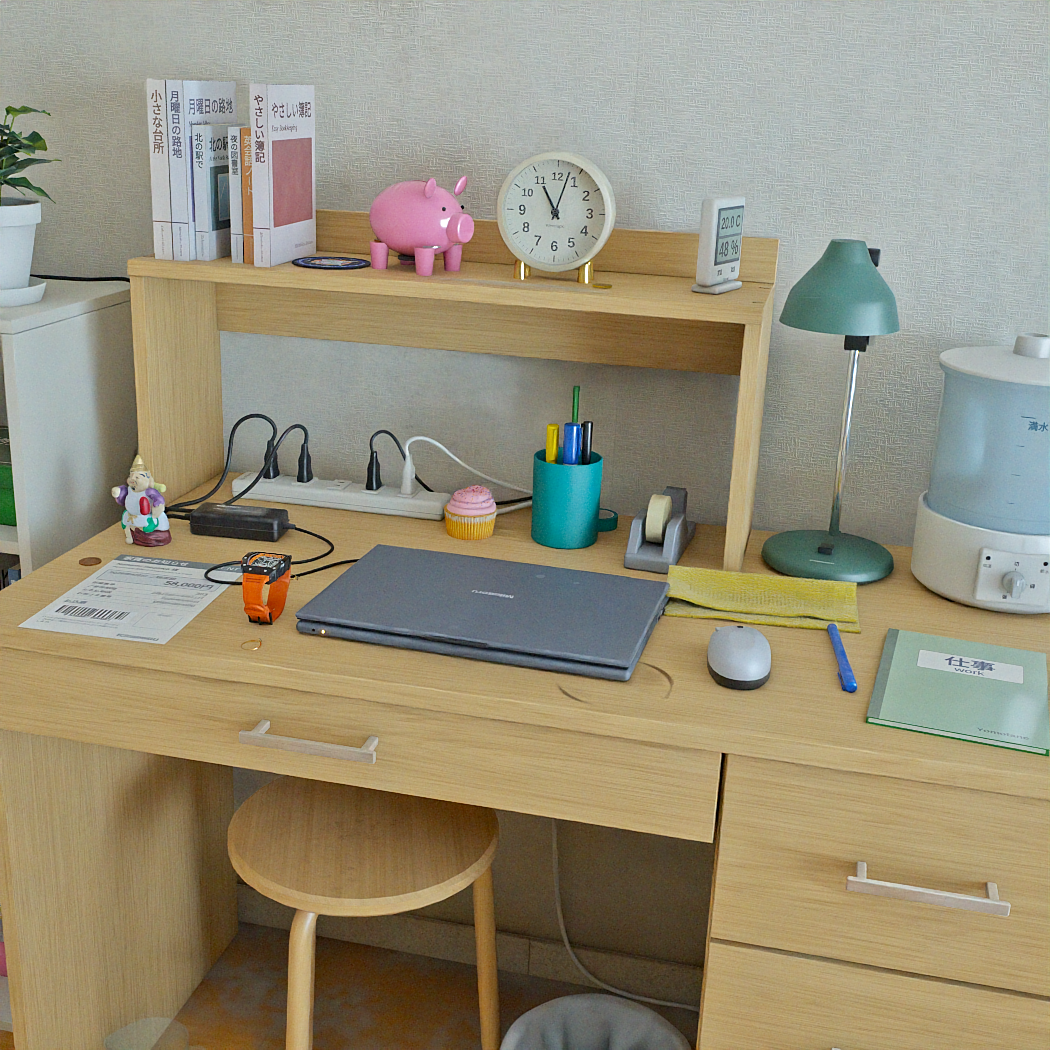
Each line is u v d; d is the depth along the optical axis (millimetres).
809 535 1540
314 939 1664
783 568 1467
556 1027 1498
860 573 1444
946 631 1344
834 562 1460
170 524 1562
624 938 1882
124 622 1283
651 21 1509
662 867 1833
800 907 1164
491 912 1528
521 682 1192
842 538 1533
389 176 1634
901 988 1165
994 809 1095
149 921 1709
